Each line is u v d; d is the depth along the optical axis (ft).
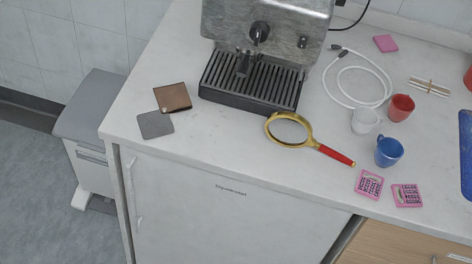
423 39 4.242
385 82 3.874
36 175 6.364
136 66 3.692
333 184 3.231
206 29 3.059
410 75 3.958
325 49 4.034
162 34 3.937
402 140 3.526
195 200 3.862
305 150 3.378
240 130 3.424
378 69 3.958
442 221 3.142
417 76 3.961
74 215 6.080
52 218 6.021
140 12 4.994
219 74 3.676
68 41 5.648
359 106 3.446
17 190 6.199
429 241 3.355
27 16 5.502
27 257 5.679
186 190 3.778
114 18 5.160
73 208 6.137
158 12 4.929
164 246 4.769
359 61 3.991
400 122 3.631
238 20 2.933
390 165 3.269
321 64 3.918
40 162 6.491
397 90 3.834
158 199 4.026
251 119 3.494
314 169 3.289
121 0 4.935
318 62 3.929
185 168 3.532
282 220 3.731
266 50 3.058
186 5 4.191
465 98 3.868
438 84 3.931
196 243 4.500
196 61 3.789
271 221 3.790
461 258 3.406
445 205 3.220
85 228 5.991
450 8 3.988
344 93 3.724
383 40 4.132
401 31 4.245
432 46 4.220
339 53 4.023
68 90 6.410
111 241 5.927
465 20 4.032
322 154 3.372
